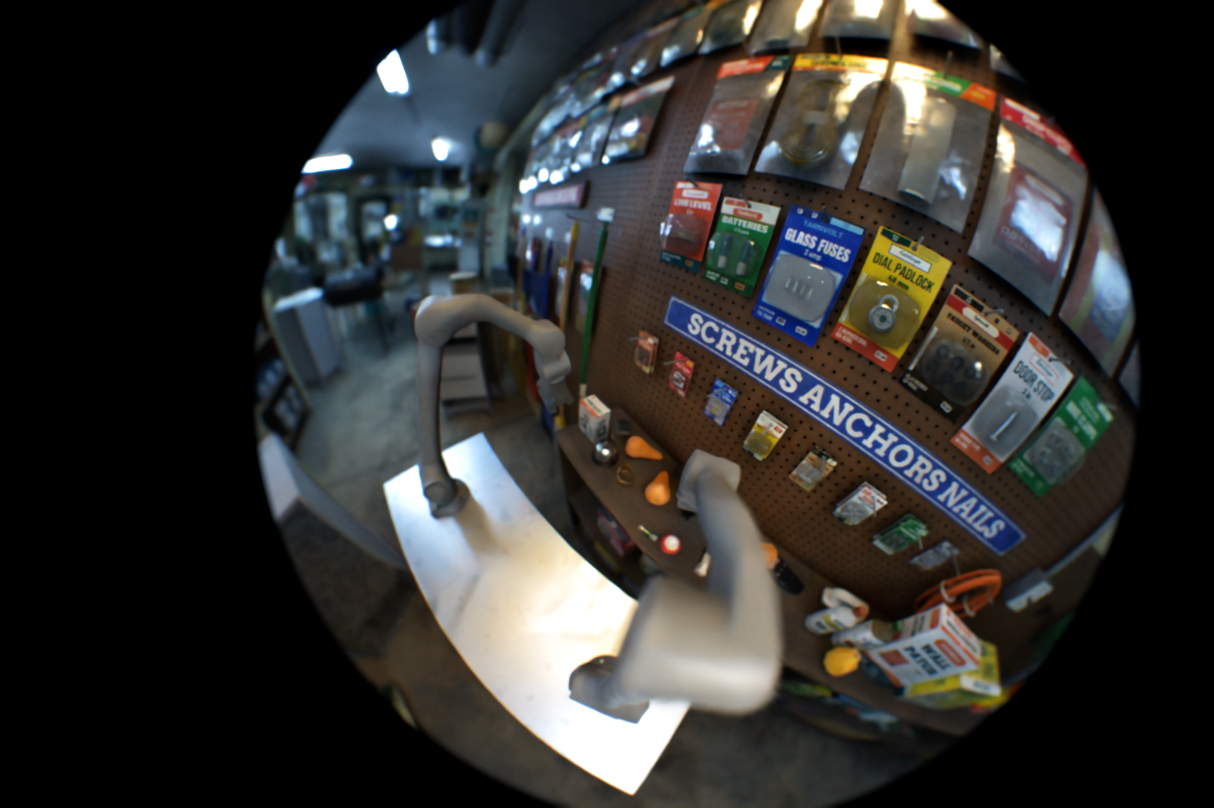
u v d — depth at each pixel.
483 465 0.450
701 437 0.632
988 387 0.209
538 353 0.425
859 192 0.269
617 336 0.762
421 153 1.345
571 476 0.803
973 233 0.172
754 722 0.398
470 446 0.468
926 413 0.291
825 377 0.400
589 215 0.727
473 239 3.788
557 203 0.858
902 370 0.308
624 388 0.807
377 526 0.433
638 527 0.491
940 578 0.268
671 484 0.644
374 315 1.314
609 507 0.517
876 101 0.172
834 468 0.421
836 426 0.403
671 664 0.053
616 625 0.294
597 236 0.719
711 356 0.549
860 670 0.234
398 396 1.074
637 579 0.655
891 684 0.165
